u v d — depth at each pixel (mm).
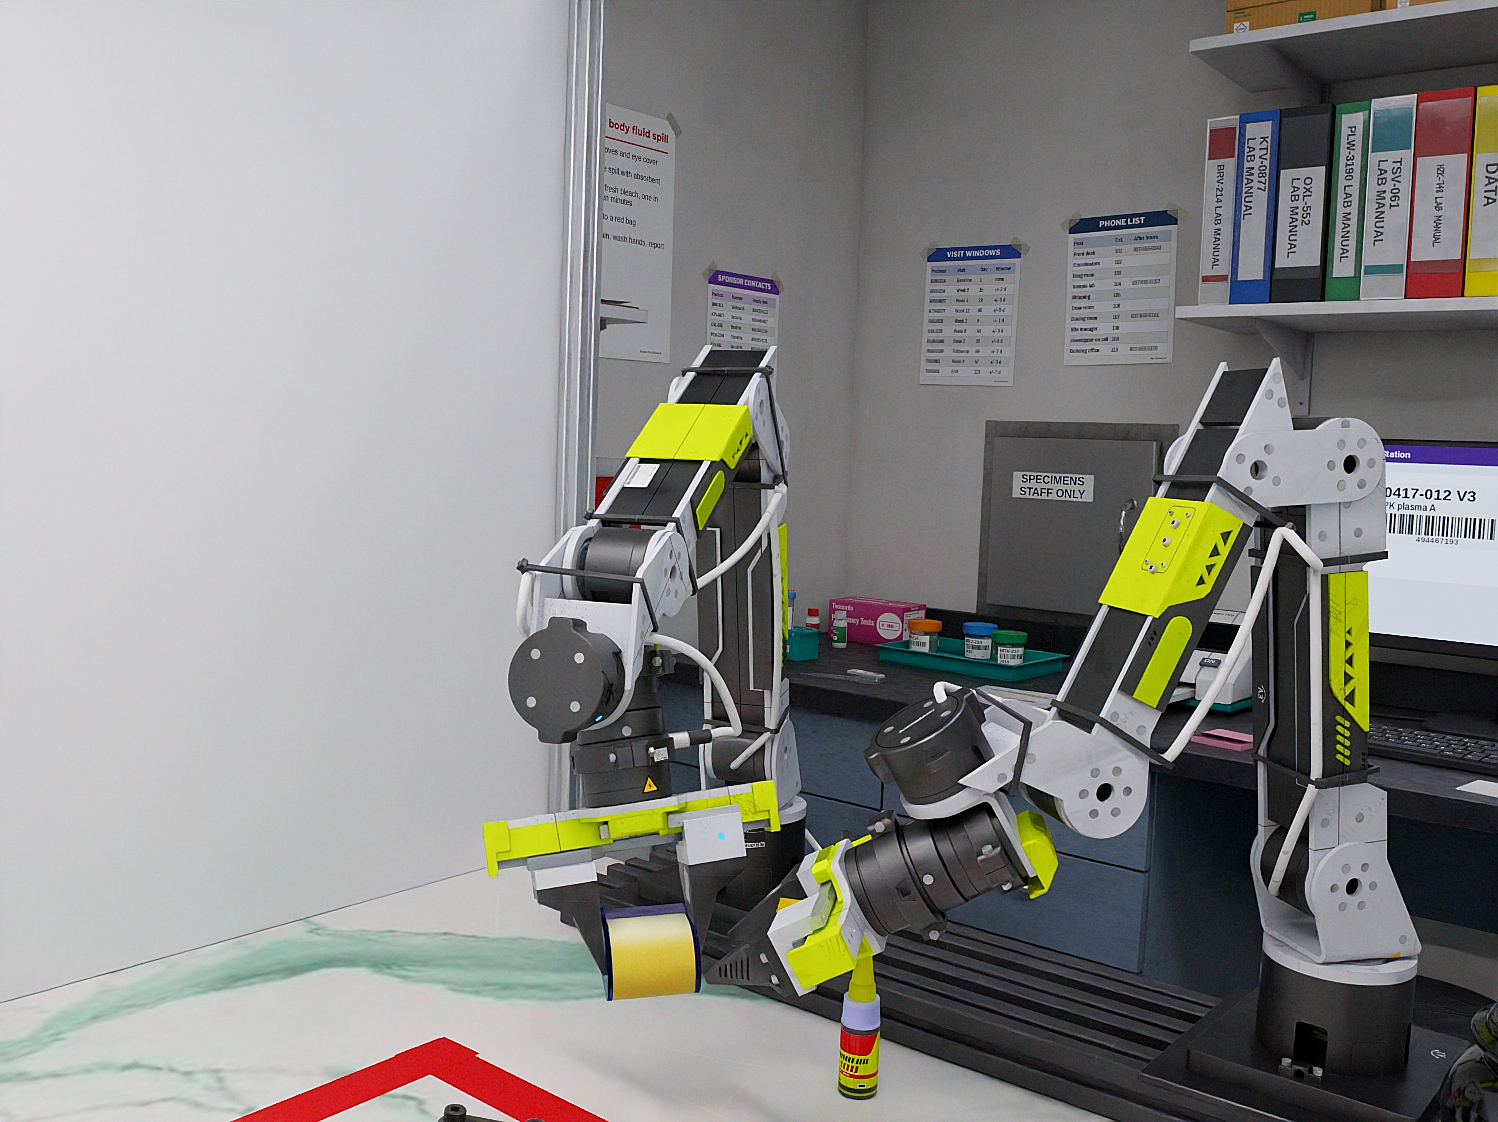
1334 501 794
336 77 1156
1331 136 1981
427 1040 967
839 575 2915
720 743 1124
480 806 1351
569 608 826
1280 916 886
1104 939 1932
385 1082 901
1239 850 2199
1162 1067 863
